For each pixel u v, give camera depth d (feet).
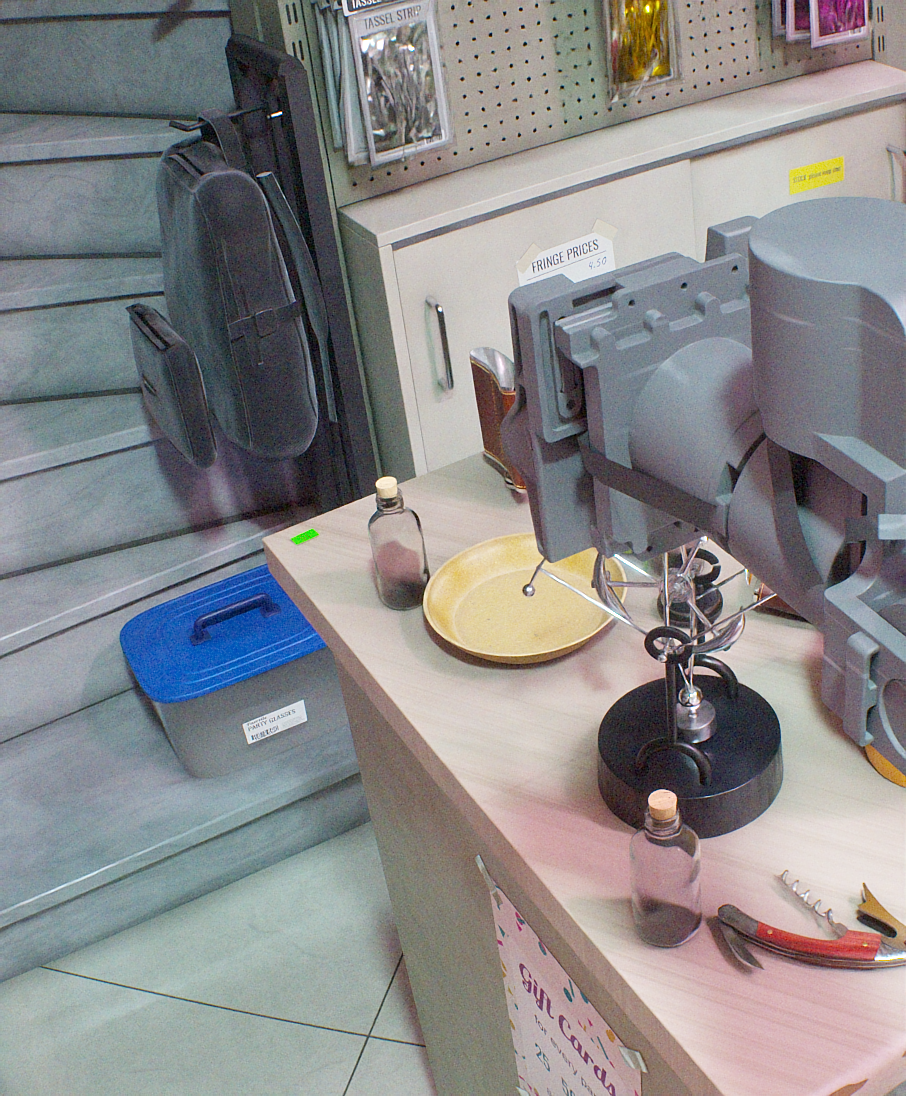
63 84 7.378
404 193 6.349
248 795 6.859
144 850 6.636
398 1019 6.272
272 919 6.840
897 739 1.214
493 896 3.625
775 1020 2.536
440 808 3.770
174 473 7.453
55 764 7.194
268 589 7.216
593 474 1.600
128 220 7.277
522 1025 3.853
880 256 1.197
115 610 7.368
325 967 6.563
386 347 6.384
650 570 3.682
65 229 7.429
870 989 2.556
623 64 6.142
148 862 6.669
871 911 2.657
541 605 3.602
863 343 1.185
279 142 5.901
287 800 6.899
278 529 7.544
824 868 2.815
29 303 7.242
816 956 2.604
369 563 3.859
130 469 7.378
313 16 5.816
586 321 1.516
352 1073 6.062
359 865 7.067
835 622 1.236
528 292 1.540
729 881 2.825
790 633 3.413
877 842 2.848
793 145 6.891
